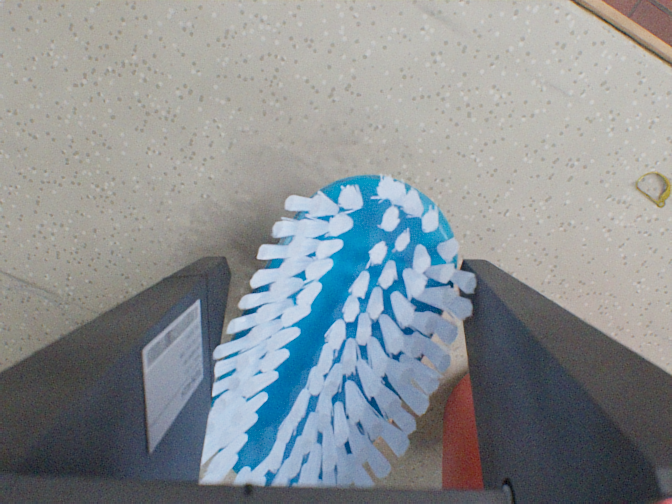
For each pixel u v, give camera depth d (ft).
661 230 0.687
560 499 0.250
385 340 0.484
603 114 0.623
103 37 0.598
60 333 0.785
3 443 0.186
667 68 0.602
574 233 0.692
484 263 0.459
